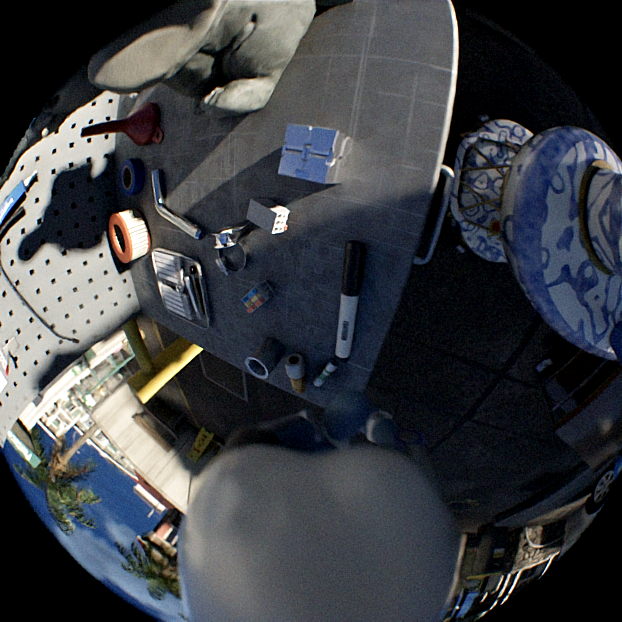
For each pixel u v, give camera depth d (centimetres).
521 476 137.1
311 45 11.6
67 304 28.0
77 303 30.2
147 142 22.1
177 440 369.7
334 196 19.1
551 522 166.3
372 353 26.1
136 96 18.0
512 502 163.3
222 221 25.0
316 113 15.6
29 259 17.6
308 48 11.9
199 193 24.2
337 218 20.1
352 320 23.3
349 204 19.0
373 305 23.1
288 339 30.3
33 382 20.8
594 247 14.1
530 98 37.9
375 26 8.8
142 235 30.5
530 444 117.6
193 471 329.6
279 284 26.4
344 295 21.9
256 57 10.0
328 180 15.4
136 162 24.1
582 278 17.5
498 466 141.7
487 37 25.5
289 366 28.7
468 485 170.2
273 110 16.5
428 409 139.8
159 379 69.0
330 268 22.9
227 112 13.8
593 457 50.7
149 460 319.3
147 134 20.7
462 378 117.9
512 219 21.0
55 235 21.8
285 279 25.7
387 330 23.9
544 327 83.6
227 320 33.6
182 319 39.4
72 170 19.7
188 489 299.9
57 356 26.9
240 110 14.1
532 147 15.2
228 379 222.0
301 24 8.3
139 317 254.5
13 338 15.9
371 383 147.2
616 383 36.3
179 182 24.5
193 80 10.3
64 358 28.7
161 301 40.0
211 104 12.6
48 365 24.8
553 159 13.6
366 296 22.9
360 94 13.5
